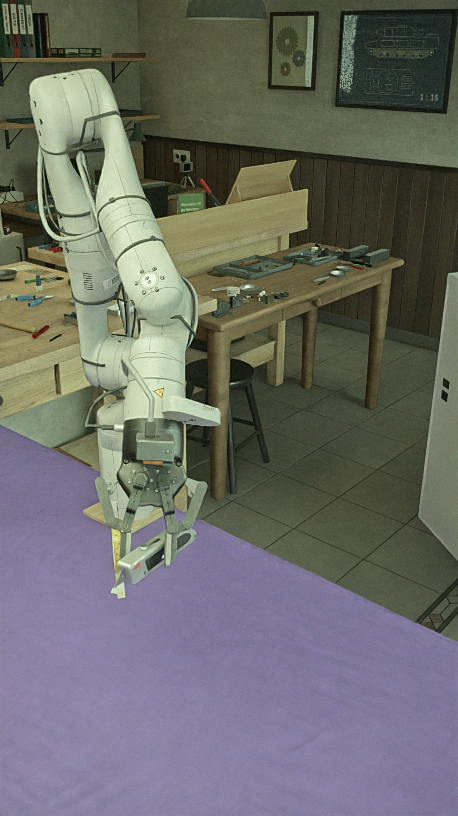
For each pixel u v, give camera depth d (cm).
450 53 418.3
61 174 112.3
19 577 129.7
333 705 105.3
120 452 137.8
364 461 348.9
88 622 119.8
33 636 116.9
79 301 125.4
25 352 224.6
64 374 238.2
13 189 500.9
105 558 134.8
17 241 469.2
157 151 573.4
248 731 101.1
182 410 92.0
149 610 122.6
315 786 93.7
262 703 105.5
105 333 135.3
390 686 108.6
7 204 490.3
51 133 108.4
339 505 315.2
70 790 92.8
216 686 108.2
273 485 328.9
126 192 103.7
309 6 463.6
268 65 491.1
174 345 98.6
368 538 294.2
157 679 109.2
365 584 269.0
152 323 103.2
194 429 340.5
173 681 108.9
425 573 275.0
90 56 499.3
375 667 111.9
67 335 238.1
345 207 488.3
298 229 395.0
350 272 347.8
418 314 478.6
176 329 103.3
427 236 459.5
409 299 479.4
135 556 92.1
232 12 302.0
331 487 328.0
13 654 113.4
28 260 533.5
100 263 120.7
